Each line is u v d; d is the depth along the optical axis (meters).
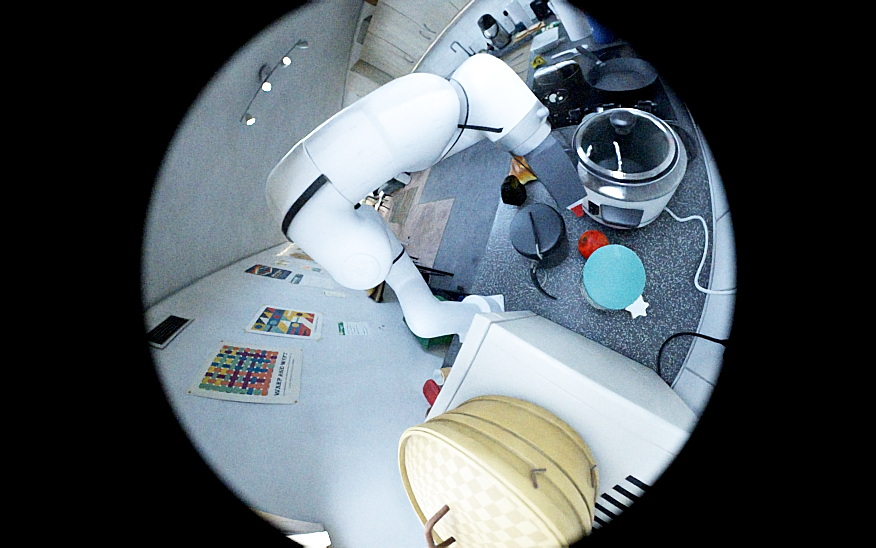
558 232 0.226
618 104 0.140
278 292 0.816
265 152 0.743
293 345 0.520
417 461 0.091
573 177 0.121
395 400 0.505
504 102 0.092
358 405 0.420
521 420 0.090
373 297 1.475
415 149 0.104
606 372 0.098
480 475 0.052
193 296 0.269
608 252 0.142
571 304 0.285
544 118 0.097
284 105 0.611
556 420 0.082
